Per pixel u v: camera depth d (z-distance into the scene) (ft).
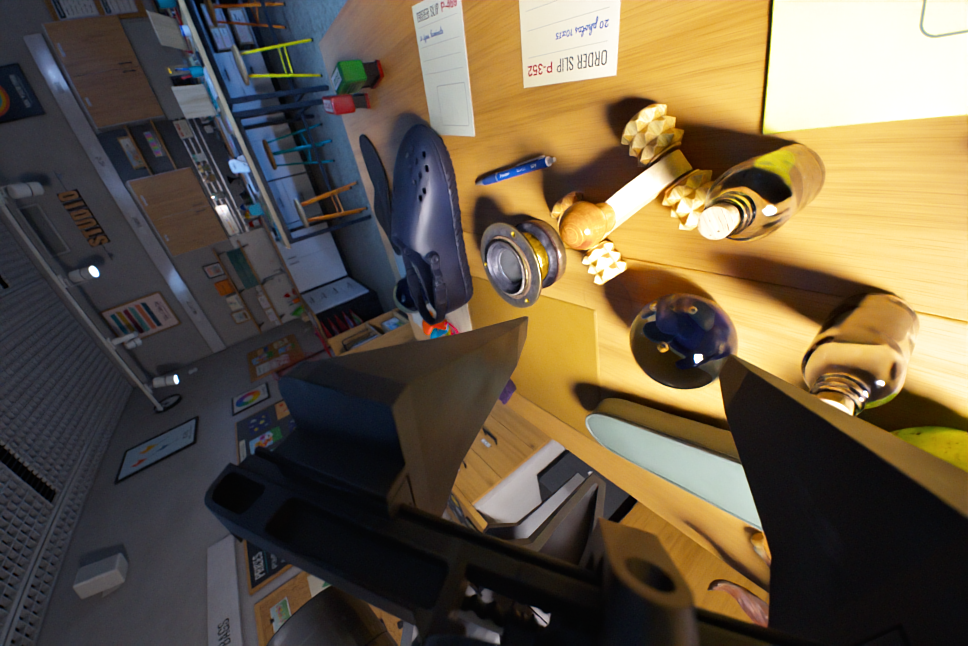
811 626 0.208
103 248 13.391
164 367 15.921
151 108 12.328
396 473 0.219
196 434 11.308
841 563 0.195
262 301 17.222
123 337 10.607
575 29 0.826
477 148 1.330
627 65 0.774
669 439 1.019
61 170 11.949
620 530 0.183
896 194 0.527
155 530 8.151
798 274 0.690
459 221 1.631
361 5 1.521
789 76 0.563
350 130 2.278
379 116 1.859
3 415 8.078
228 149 13.590
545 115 1.016
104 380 13.458
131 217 13.531
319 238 16.689
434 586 0.202
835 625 0.190
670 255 0.901
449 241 1.629
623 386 1.264
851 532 0.192
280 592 6.356
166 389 14.634
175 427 11.845
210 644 5.681
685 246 0.858
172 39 8.737
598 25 0.780
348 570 0.208
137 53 12.210
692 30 0.648
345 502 0.229
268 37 12.445
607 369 1.294
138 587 6.883
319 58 9.427
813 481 0.226
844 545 0.195
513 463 5.623
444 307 1.719
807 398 0.259
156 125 13.220
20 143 11.034
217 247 15.856
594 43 0.806
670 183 0.742
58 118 11.468
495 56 1.061
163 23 8.499
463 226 1.667
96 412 11.982
